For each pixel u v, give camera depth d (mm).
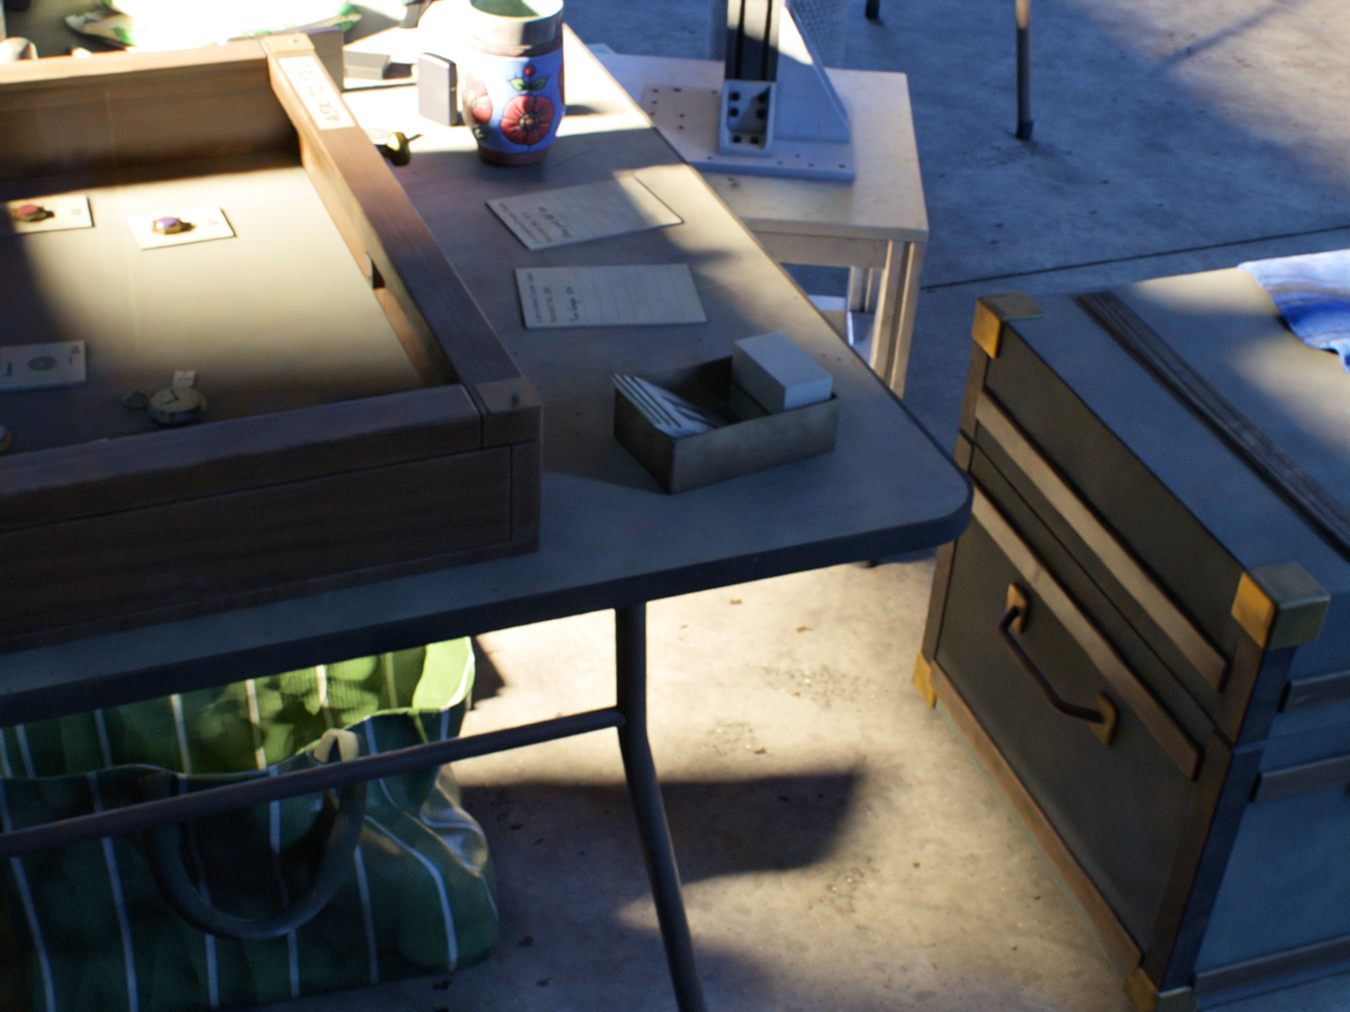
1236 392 1714
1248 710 1510
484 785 1964
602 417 1202
